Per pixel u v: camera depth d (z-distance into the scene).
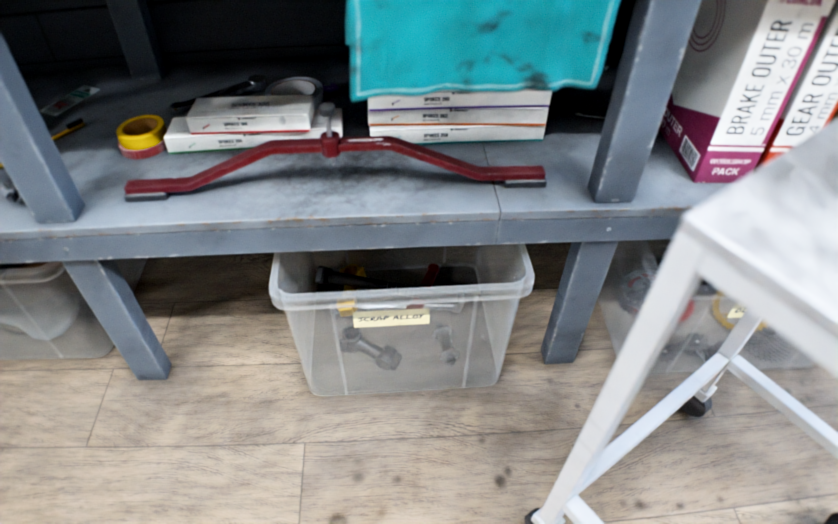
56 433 1.037
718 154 0.848
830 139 0.479
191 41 1.175
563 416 1.082
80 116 1.039
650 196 0.862
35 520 0.914
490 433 1.057
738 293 0.385
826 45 0.713
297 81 1.039
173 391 1.114
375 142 0.803
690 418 1.076
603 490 0.973
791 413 0.867
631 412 1.088
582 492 0.971
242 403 1.098
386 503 0.958
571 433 1.056
